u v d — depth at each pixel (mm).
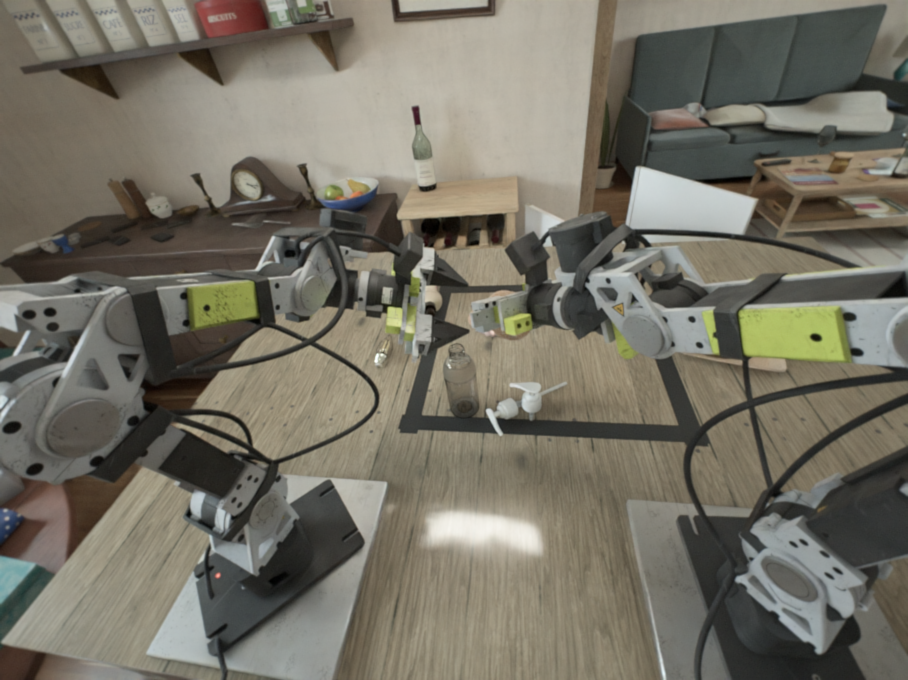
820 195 2244
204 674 475
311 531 569
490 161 1591
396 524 588
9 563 664
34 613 551
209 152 1683
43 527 774
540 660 450
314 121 1559
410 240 505
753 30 3243
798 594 345
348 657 472
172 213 1827
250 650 476
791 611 378
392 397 784
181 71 1491
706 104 3560
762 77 3392
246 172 1564
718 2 3249
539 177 1612
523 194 1665
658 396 712
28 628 537
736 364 746
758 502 399
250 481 430
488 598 502
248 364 338
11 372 272
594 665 441
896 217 2355
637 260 386
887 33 3268
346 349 915
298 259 456
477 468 643
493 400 749
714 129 3182
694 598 465
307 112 1540
